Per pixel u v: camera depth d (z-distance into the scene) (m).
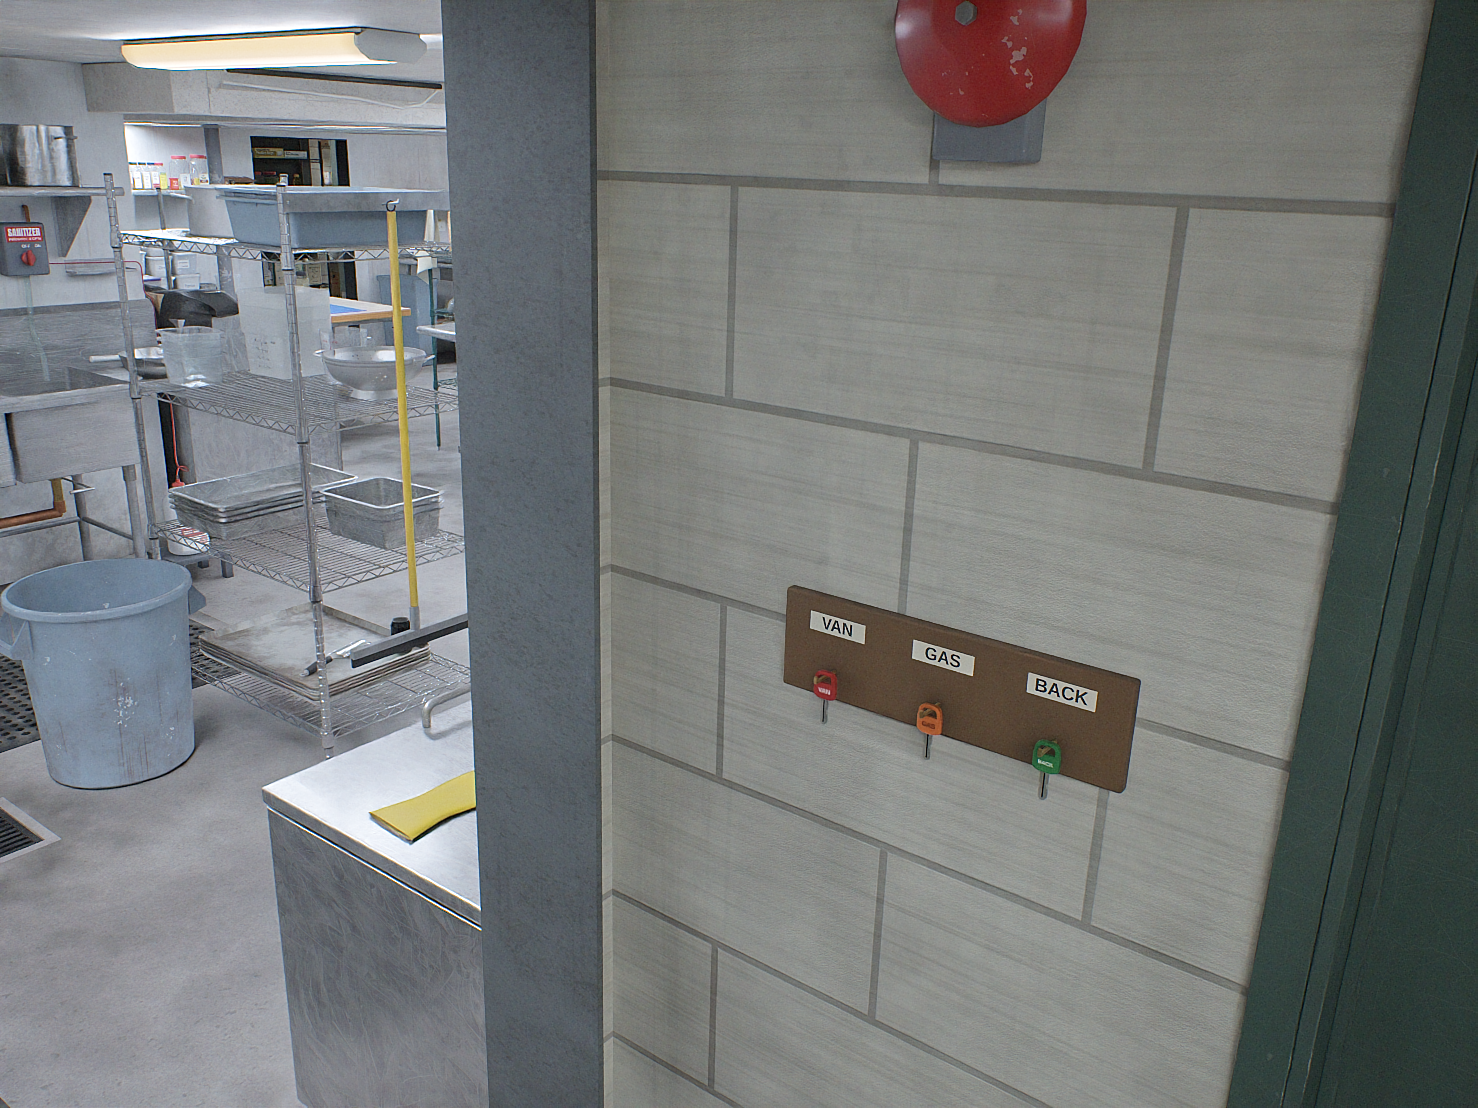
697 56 1.089
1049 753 1.021
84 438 4.760
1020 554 1.009
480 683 1.447
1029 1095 1.132
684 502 1.222
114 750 3.572
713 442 1.181
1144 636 0.960
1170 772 0.973
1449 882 0.963
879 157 1.003
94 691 3.491
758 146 1.072
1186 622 0.937
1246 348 0.864
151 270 8.641
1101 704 0.981
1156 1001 1.028
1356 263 0.810
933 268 0.997
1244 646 0.914
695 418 1.188
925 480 1.048
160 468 5.682
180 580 3.786
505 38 1.185
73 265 5.182
